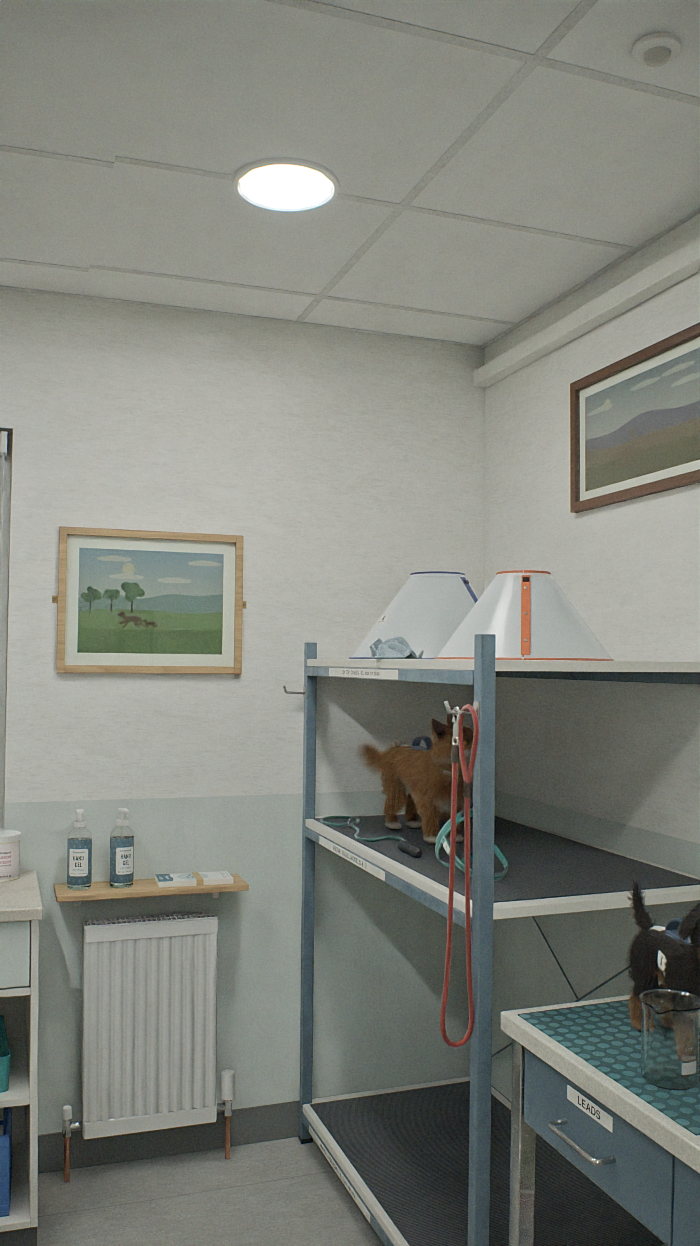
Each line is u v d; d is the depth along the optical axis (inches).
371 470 121.63
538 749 112.62
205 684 114.02
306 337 119.33
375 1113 111.89
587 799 102.96
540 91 69.23
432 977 122.37
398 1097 116.17
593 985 100.93
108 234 94.01
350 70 67.08
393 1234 87.69
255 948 115.04
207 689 114.08
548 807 110.26
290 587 117.75
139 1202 100.73
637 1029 67.15
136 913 110.63
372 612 121.12
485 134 75.24
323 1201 101.57
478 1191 72.80
